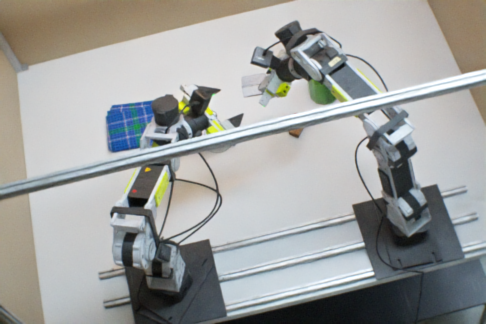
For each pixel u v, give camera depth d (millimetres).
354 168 2282
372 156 2294
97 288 2194
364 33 2509
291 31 1878
